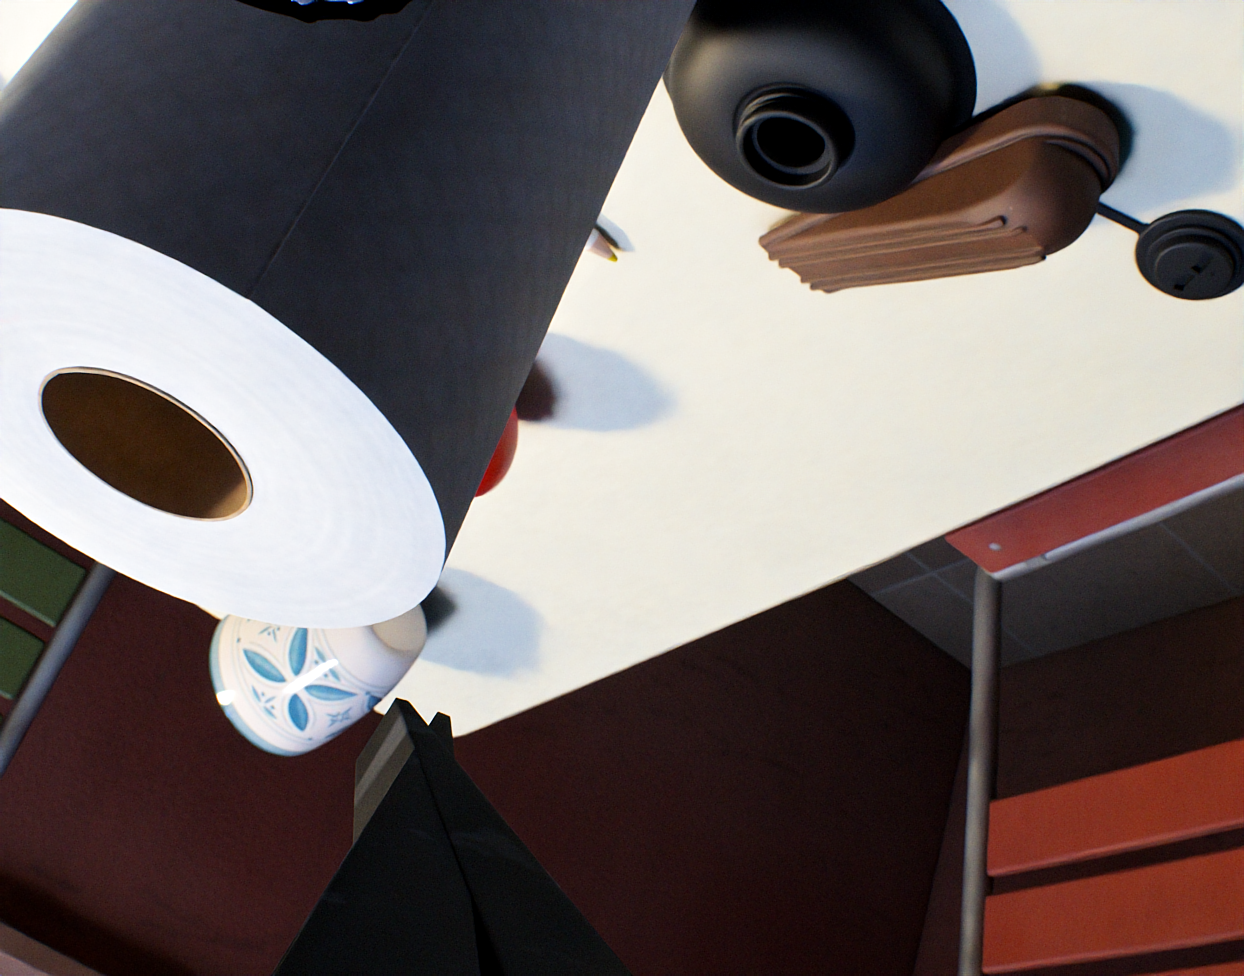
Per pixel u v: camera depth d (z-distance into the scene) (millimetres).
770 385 574
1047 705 1984
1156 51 401
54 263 236
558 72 292
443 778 143
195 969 1352
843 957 1832
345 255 242
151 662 1422
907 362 540
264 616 322
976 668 1144
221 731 1444
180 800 1396
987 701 1126
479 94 272
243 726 781
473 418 270
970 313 509
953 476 585
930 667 2089
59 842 1313
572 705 1706
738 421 598
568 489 675
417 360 251
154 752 1395
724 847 1774
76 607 1226
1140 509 1028
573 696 1711
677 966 1680
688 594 718
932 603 2027
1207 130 417
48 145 236
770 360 562
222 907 1388
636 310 561
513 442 599
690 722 1801
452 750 149
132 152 234
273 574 304
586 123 303
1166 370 501
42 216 226
